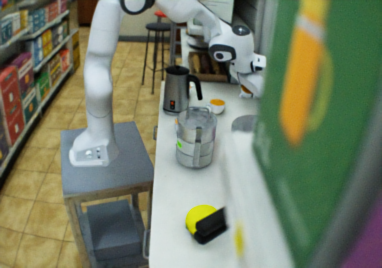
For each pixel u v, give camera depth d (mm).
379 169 118
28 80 2418
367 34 99
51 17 2841
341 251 147
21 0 2293
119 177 1204
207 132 932
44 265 1505
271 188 210
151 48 4771
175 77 1190
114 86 3521
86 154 1217
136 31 4949
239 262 203
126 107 3122
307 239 149
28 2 2244
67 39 3436
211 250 733
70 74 3725
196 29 1460
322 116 141
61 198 1988
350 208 128
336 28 123
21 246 1575
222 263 701
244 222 195
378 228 84
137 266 1465
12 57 2308
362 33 103
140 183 1193
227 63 1767
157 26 3161
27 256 1524
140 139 1436
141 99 3290
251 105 1405
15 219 1747
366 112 105
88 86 1046
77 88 3427
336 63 126
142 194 2111
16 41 2412
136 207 1817
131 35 4979
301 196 162
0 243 1534
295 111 173
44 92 2841
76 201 1126
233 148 266
